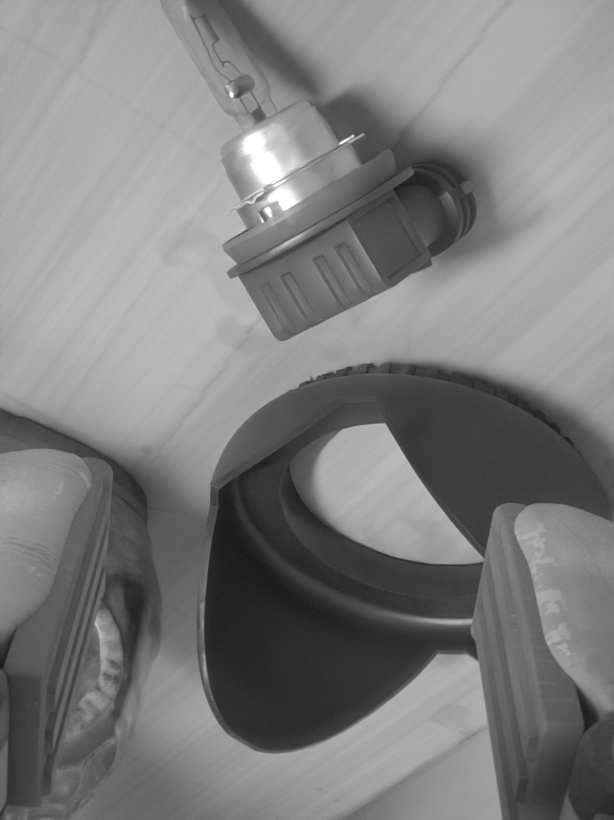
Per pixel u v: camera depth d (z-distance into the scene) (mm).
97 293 323
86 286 322
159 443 351
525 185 282
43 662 142
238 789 447
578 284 295
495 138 277
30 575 151
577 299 298
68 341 334
